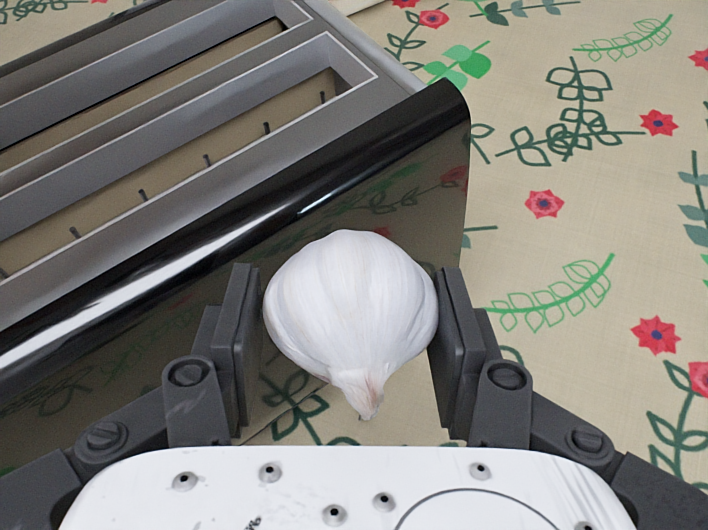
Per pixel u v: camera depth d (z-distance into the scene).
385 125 0.228
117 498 0.098
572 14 0.541
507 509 0.098
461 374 0.145
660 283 0.392
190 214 0.210
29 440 0.205
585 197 0.433
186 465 0.104
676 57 0.503
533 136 0.467
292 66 0.259
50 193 0.229
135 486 0.100
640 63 0.502
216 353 0.139
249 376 0.155
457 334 0.147
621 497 0.120
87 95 0.264
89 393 0.208
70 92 0.258
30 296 0.196
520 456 0.109
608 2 0.547
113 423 0.125
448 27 0.544
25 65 0.257
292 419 0.360
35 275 0.200
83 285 0.197
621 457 0.129
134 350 0.208
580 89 0.491
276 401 0.305
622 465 0.126
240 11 0.281
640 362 0.365
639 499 0.119
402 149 0.229
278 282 0.164
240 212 0.210
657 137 0.458
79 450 0.121
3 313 0.193
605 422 0.347
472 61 0.517
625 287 0.392
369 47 0.252
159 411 0.131
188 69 0.290
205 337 0.153
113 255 0.203
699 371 0.359
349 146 0.223
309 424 0.358
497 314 0.388
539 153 0.458
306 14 0.265
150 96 0.287
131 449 0.122
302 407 0.364
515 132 0.471
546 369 0.366
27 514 0.111
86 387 0.205
